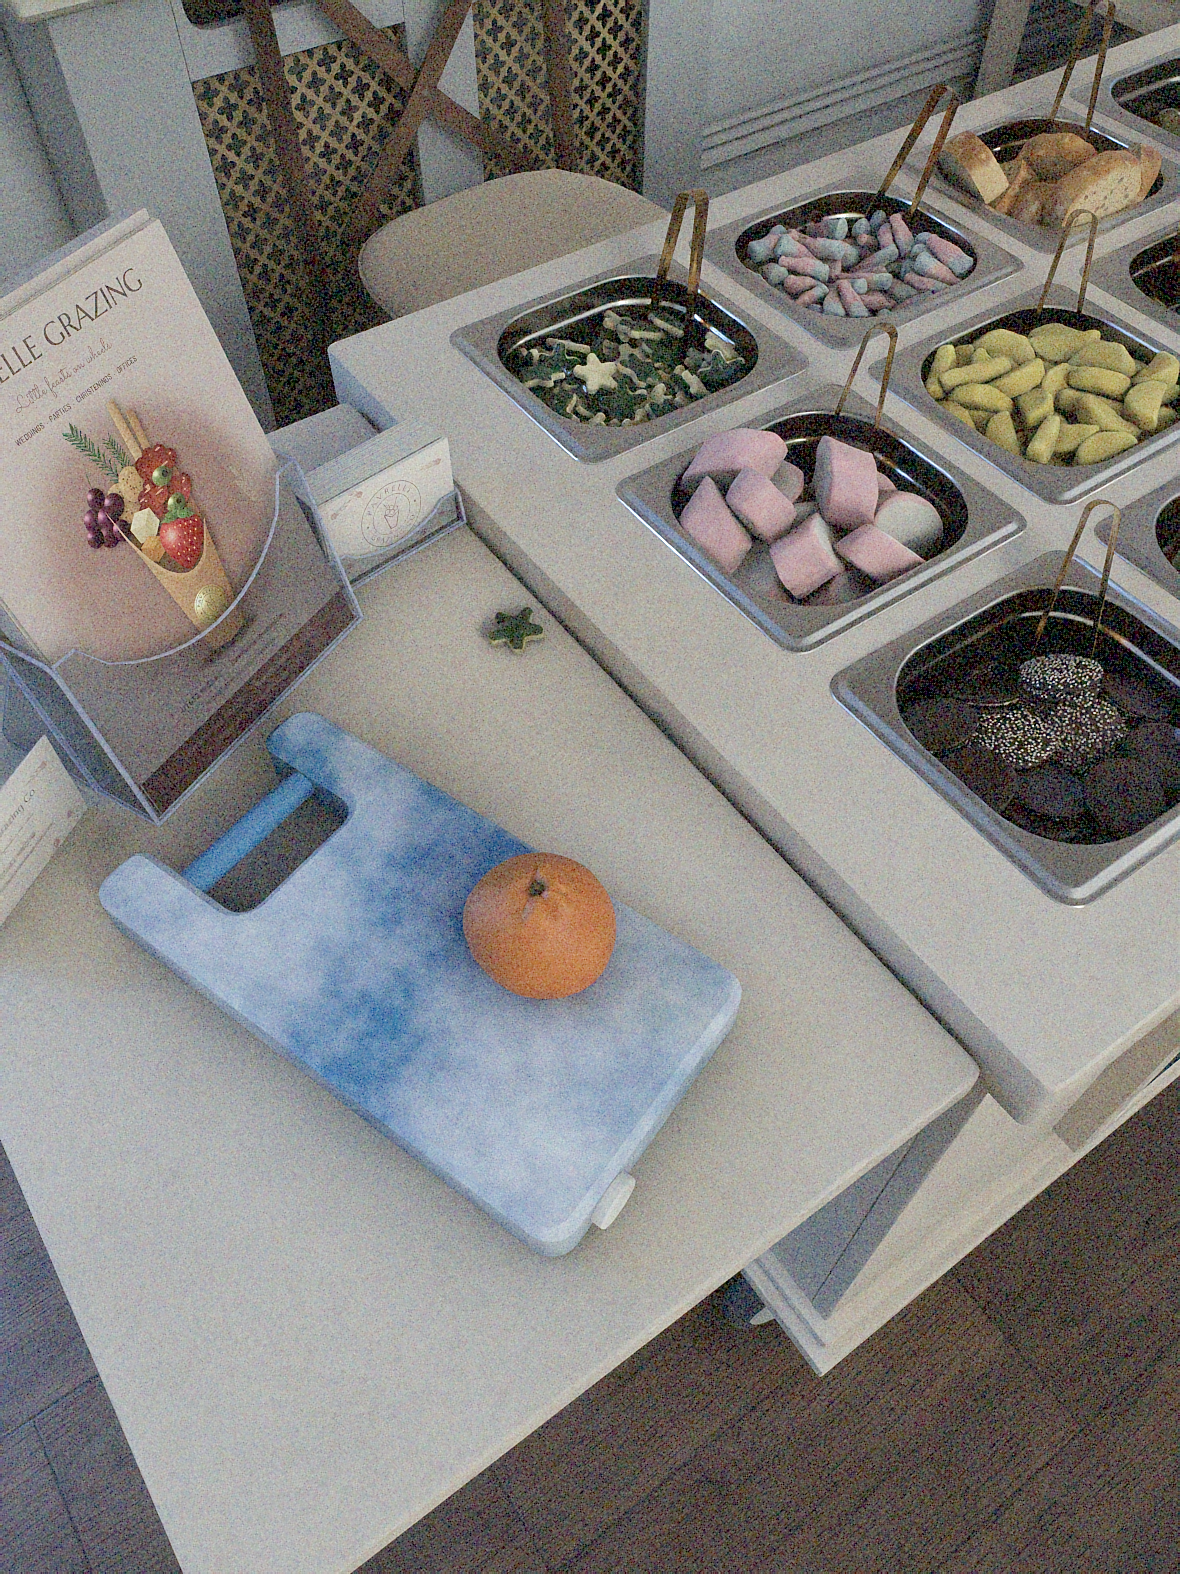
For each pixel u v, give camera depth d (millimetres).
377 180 1437
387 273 1361
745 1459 1090
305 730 553
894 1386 1126
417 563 660
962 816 537
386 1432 409
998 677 647
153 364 501
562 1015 468
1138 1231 1210
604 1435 1102
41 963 515
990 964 494
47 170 1487
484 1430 409
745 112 2065
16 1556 1046
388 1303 433
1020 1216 1219
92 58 1234
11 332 449
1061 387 724
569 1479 1081
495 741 587
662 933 490
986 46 2227
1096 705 592
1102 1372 1133
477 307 775
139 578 519
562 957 442
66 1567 1041
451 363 740
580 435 692
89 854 548
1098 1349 1145
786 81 2075
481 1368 421
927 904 511
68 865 544
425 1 1394
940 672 623
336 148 1540
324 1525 393
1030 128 929
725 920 527
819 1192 457
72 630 498
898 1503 1070
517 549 646
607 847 550
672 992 474
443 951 485
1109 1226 1213
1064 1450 1095
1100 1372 1133
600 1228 449
